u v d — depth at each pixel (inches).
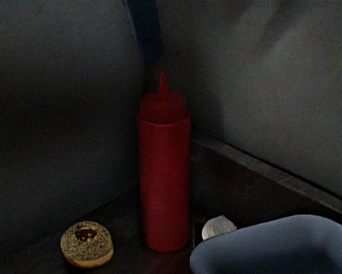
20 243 27.86
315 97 22.83
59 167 27.86
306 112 23.40
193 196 28.64
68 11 25.05
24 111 25.32
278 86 23.93
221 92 26.38
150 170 24.51
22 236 27.79
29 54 24.47
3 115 24.65
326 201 23.04
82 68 26.69
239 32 24.38
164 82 23.44
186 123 23.79
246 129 26.10
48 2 24.21
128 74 28.82
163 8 27.10
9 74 24.14
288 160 24.99
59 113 26.69
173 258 26.19
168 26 27.29
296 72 23.04
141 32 15.71
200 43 26.21
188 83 27.72
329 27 21.28
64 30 25.26
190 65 27.18
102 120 28.71
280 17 22.65
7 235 27.13
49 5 24.29
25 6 23.53
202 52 26.32
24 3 23.45
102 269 25.65
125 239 27.31
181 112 23.58
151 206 25.42
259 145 25.88
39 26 24.32
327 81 22.17
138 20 15.10
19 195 26.78
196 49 26.53
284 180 24.28
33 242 28.42
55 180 27.98
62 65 25.85
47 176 27.54
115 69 28.11
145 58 17.23
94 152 29.11
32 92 25.25
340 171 23.25
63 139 27.41
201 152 27.03
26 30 23.96
